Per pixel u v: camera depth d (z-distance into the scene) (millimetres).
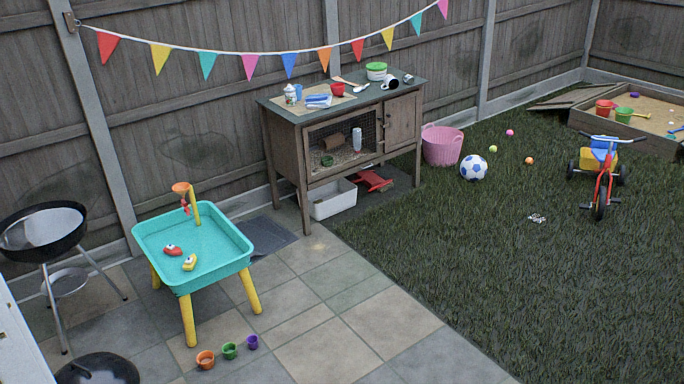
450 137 4704
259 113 3856
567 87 6003
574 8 5592
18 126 2971
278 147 3732
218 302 3245
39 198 3194
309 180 3568
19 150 3002
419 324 3004
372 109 3642
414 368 2742
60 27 2851
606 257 3417
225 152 3823
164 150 3541
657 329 2884
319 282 3357
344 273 3420
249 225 3936
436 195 4177
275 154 3819
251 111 3811
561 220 3801
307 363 2804
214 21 3386
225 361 2844
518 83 5549
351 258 3549
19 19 2752
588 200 4005
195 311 3187
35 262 2717
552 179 4251
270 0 3552
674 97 5150
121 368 2702
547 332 2906
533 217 3830
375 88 3732
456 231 3730
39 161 3110
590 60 6037
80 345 2997
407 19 4317
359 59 4061
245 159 3947
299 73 3892
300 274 3435
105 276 3156
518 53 5346
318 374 2739
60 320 3180
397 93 3680
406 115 3869
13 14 2747
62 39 2880
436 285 3279
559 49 5734
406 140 3979
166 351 2926
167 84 3372
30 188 3142
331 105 3495
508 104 5559
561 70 5920
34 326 3145
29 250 2628
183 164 3665
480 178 4241
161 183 3626
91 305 3280
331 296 3241
